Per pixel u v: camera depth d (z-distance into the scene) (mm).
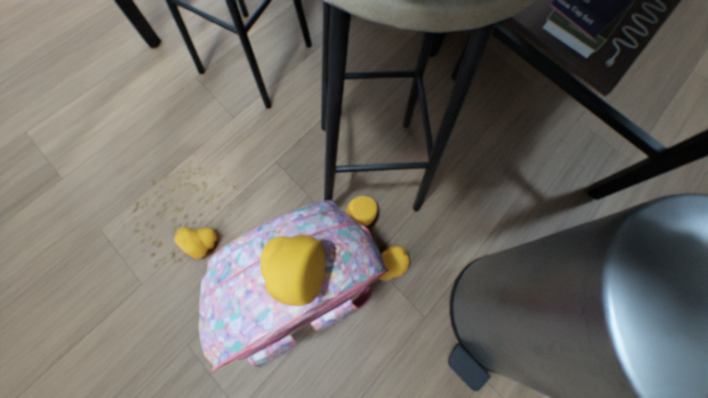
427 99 964
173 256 793
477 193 880
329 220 457
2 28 975
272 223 464
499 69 1011
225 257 422
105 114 903
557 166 916
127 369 715
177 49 980
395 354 749
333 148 531
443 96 970
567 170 914
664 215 339
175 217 823
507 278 532
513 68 1014
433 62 1007
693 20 1111
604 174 915
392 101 957
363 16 251
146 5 1026
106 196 832
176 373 717
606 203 888
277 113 928
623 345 301
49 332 731
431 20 244
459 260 822
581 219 870
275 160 883
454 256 825
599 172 916
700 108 999
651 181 915
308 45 991
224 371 722
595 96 714
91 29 989
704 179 924
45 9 1004
